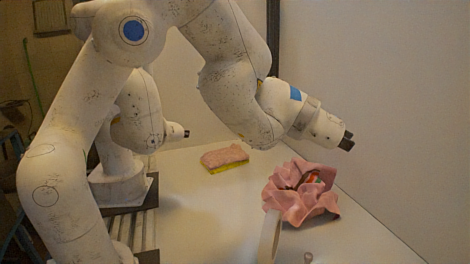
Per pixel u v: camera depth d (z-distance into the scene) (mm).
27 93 2097
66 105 321
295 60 822
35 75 2068
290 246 503
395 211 501
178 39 837
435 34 358
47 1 1867
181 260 478
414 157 441
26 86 2072
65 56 2104
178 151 967
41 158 231
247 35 289
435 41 361
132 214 575
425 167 419
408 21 403
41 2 1848
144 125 425
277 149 948
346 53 581
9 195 1074
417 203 443
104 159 550
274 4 859
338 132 350
